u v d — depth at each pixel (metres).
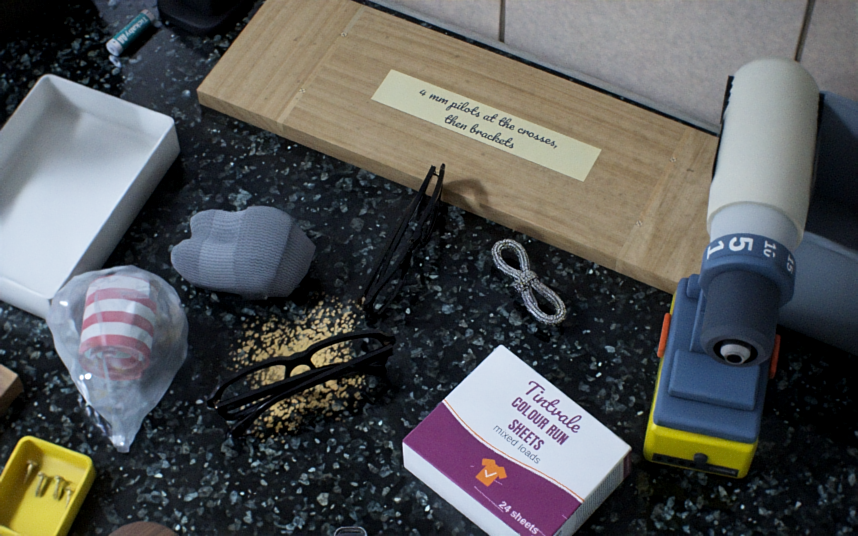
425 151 1.253
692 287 1.106
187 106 1.306
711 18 1.189
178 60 1.335
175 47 1.343
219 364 1.168
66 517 1.079
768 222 0.898
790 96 0.945
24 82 1.325
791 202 0.907
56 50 1.344
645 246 1.201
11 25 1.343
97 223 1.237
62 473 1.115
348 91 1.289
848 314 1.127
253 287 1.171
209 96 1.291
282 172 1.266
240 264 1.161
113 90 1.318
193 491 1.110
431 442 1.086
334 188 1.257
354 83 1.294
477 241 1.227
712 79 1.242
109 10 1.369
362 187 1.257
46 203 1.249
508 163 1.246
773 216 0.900
